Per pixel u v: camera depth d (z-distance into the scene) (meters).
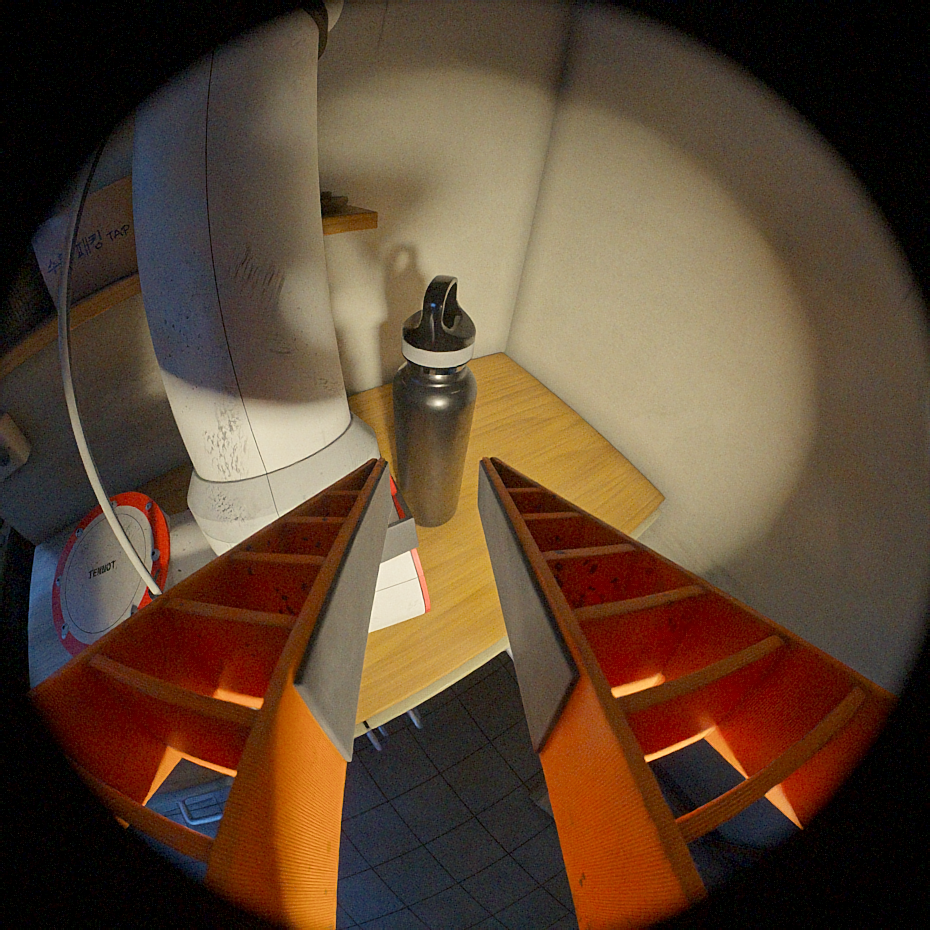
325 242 0.335
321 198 0.225
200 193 0.062
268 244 0.087
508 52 0.203
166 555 0.129
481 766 0.789
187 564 0.132
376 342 0.503
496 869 0.532
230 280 0.084
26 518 0.213
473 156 0.333
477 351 0.654
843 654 0.225
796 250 0.183
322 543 0.057
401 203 0.347
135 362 0.269
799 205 0.150
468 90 0.243
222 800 0.532
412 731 0.848
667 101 0.185
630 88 0.203
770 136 0.125
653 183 0.280
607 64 0.194
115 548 0.121
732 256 0.254
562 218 0.425
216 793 0.542
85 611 0.093
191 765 0.171
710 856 0.440
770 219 0.189
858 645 0.203
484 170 0.359
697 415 0.392
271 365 0.107
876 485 0.182
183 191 0.058
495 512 0.069
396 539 0.159
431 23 0.142
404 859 0.538
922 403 0.108
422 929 0.340
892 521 0.164
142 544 0.128
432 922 0.366
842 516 0.231
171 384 0.096
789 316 0.228
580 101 0.267
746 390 0.314
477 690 0.962
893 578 0.161
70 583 0.097
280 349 0.108
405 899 0.427
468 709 0.916
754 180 0.176
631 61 0.169
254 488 0.118
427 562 0.372
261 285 0.092
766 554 0.347
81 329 0.188
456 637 0.320
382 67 0.180
